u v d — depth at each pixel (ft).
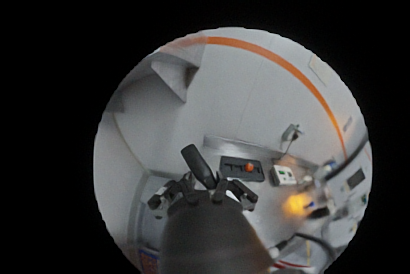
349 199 1.792
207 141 1.493
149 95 0.677
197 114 1.262
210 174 0.496
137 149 1.598
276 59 0.443
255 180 1.328
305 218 1.128
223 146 1.627
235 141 1.539
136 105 0.677
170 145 1.760
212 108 1.208
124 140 1.145
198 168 0.478
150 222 2.047
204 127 1.509
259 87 0.912
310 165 2.427
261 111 1.275
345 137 1.285
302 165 2.382
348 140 1.329
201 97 1.017
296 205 1.287
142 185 2.267
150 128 1.237
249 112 1.302
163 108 0.998
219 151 1.612
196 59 0.395
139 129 1.140
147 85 0.498
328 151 2.102
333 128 1.220
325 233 2.788
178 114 1.183
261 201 1.189
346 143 1.508
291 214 1.142
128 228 0.886
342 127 1.032
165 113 1.091
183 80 0.641
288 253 0.673
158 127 1.285
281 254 0.670
